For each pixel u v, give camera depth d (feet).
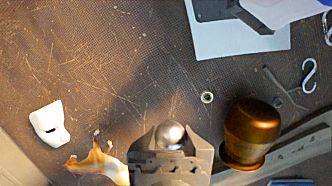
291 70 1.243
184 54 1.308
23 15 1.257
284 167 1.502
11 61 1.463
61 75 1.479
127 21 1.239
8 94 1.646
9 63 1.475
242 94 1.389
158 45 1.299
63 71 1.460
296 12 0.448
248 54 1.247
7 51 1.420
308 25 1.076
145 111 1.547
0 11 1.262
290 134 1.417
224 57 1.282
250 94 1.381
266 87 1.337
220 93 1.408
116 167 1.384
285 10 0.473
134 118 1.588
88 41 1.328
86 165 1.327
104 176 1.979
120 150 1.767
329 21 1.052
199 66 1.335
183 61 1.332
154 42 1.292
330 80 1.226
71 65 1.429
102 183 2.045
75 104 1.593
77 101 1.577
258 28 0.751
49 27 1.291
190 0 1.098
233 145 1.201
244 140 1.097
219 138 1.589
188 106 1.486
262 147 1.084
